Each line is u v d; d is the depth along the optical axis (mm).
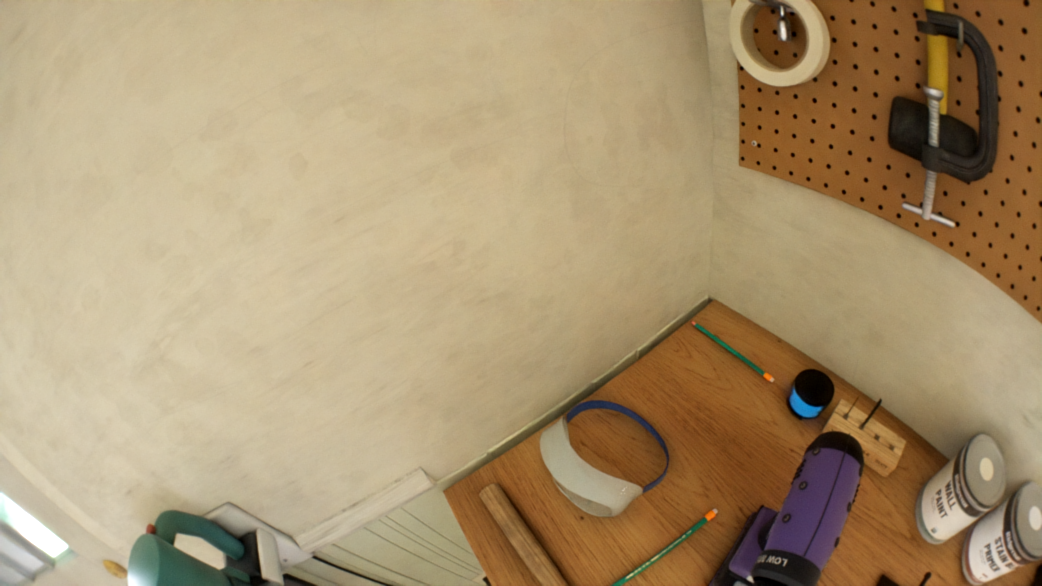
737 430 468
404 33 249
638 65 372
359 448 423
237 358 295
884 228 315
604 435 526
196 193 219
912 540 235
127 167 172
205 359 276
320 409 370
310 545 431
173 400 268
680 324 674
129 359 226
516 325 462
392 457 459
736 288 610
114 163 162
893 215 282
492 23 278
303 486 402
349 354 361
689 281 629
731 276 608
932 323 286
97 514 221
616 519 426
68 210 142
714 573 335
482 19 272
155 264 218
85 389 196
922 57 157
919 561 206
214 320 269
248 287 277
